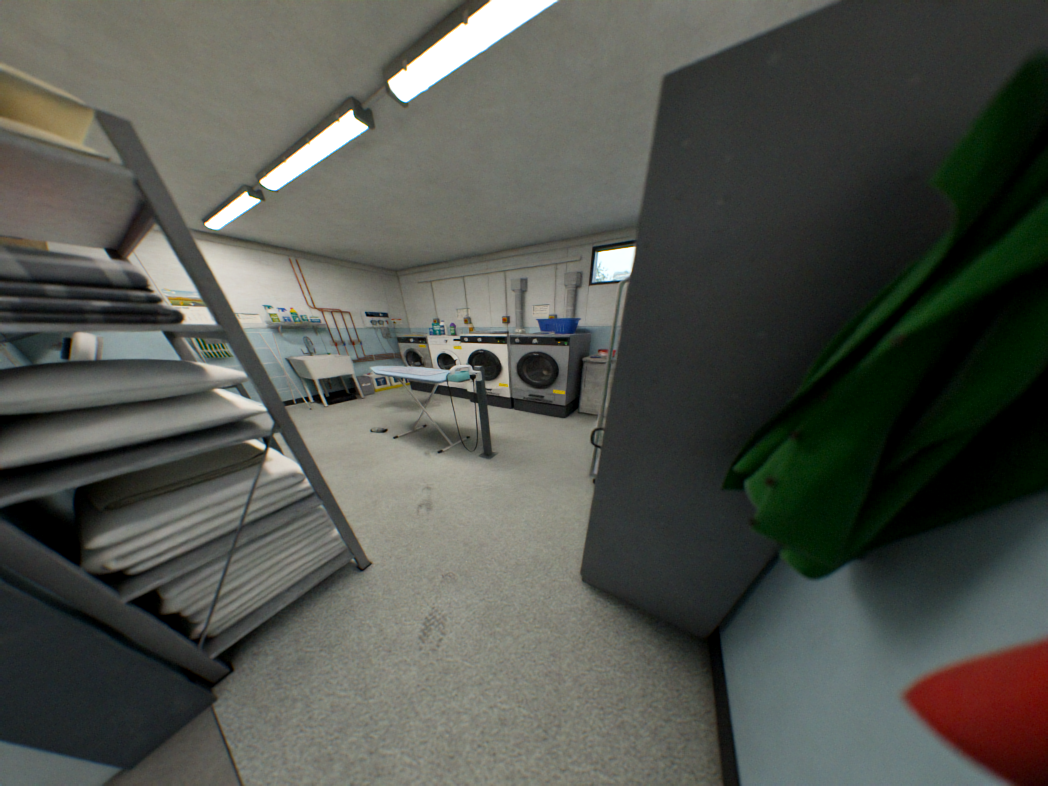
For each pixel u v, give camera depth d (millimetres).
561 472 1824
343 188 1798
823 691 407
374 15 808
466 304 3883
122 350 2331
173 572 627
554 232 2646
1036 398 247
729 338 468
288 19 817
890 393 278
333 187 1784
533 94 1084
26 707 465
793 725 445
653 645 828
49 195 524
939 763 262
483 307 3775
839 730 367
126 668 556
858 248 355
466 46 844
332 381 3873
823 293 389
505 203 2027
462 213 2198
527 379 2860
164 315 566
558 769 596
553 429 2600
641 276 493
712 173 392
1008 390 223
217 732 654
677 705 696
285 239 2805
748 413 504
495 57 935
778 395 469
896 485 299
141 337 2399
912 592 325
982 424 252
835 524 329
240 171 1598
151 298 541
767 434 423
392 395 3972
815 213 361
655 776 586
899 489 297
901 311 286
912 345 262
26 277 437
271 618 912
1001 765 150
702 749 623
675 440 599
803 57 315
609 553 882
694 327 487
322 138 1262
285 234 2658
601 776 586
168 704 627
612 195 1914
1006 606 246
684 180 410
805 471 337
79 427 544
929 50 277
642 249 475
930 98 288
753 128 355
